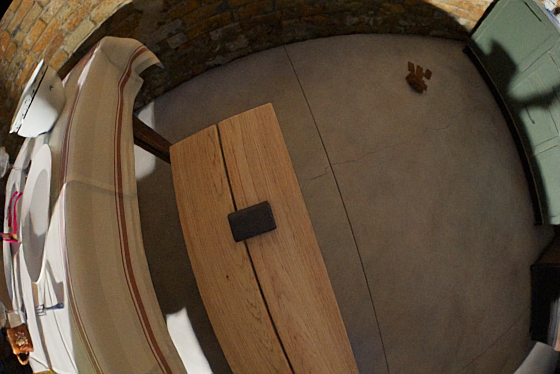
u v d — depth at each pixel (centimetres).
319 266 46.0
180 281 89.2
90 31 32.2
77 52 35.0
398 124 96.8
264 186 47.7
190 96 98.8
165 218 92.1
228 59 97.5
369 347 86.4
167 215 92.3
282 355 44.0
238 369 43.4
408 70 100.9
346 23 92.5
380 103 97.9
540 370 76.6
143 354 23.3
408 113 97.6
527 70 56.3
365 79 99.5
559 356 75.3
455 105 99.0
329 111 97.2
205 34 76.6
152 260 90.0
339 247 91.0
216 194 47.5
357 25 95.9
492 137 97.5
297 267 46.0
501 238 91.1
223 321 44.7
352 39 102.9
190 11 58.7
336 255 90.7
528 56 49.4
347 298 88.9
